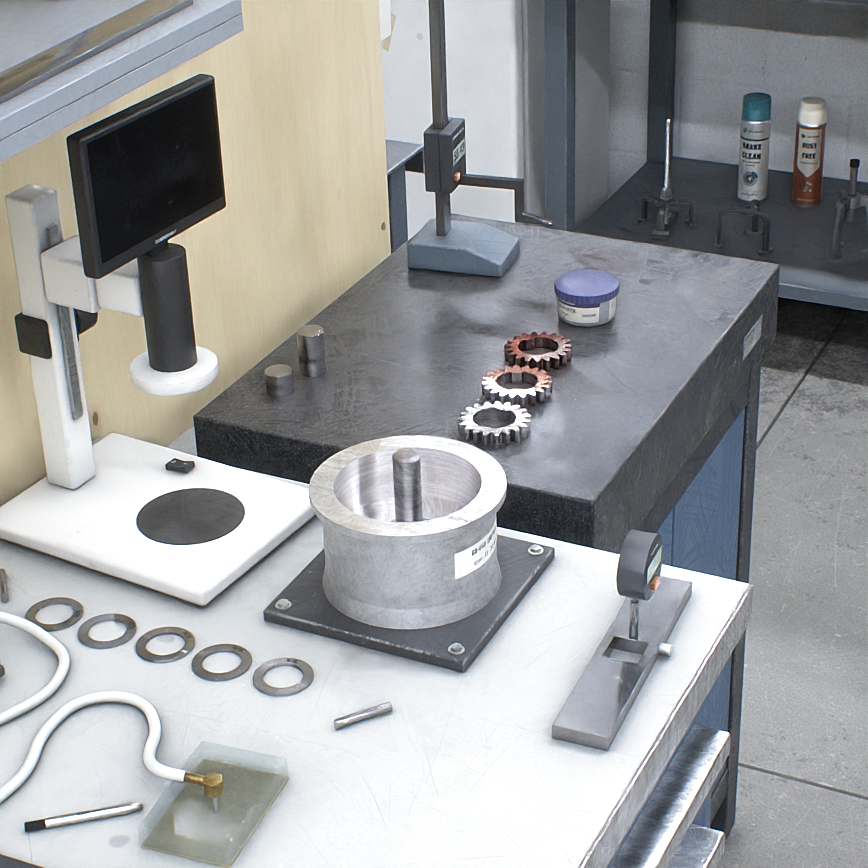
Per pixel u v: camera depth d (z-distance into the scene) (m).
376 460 1.731
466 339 2.133
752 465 2.423
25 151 1.809
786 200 4.246
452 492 1.740
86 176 1.554
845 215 4.159
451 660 1.611
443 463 1.731
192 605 1.716
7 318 1.833
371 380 2.052
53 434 1.833
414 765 1.506
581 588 1.720
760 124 4.150
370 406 2.000
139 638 1.669
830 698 2.999
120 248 1.612
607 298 2.134
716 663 1.647
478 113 3.929
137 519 1.804
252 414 1.993
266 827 1.446
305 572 1.736
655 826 1.558
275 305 2.309
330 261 2.417
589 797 1.464
